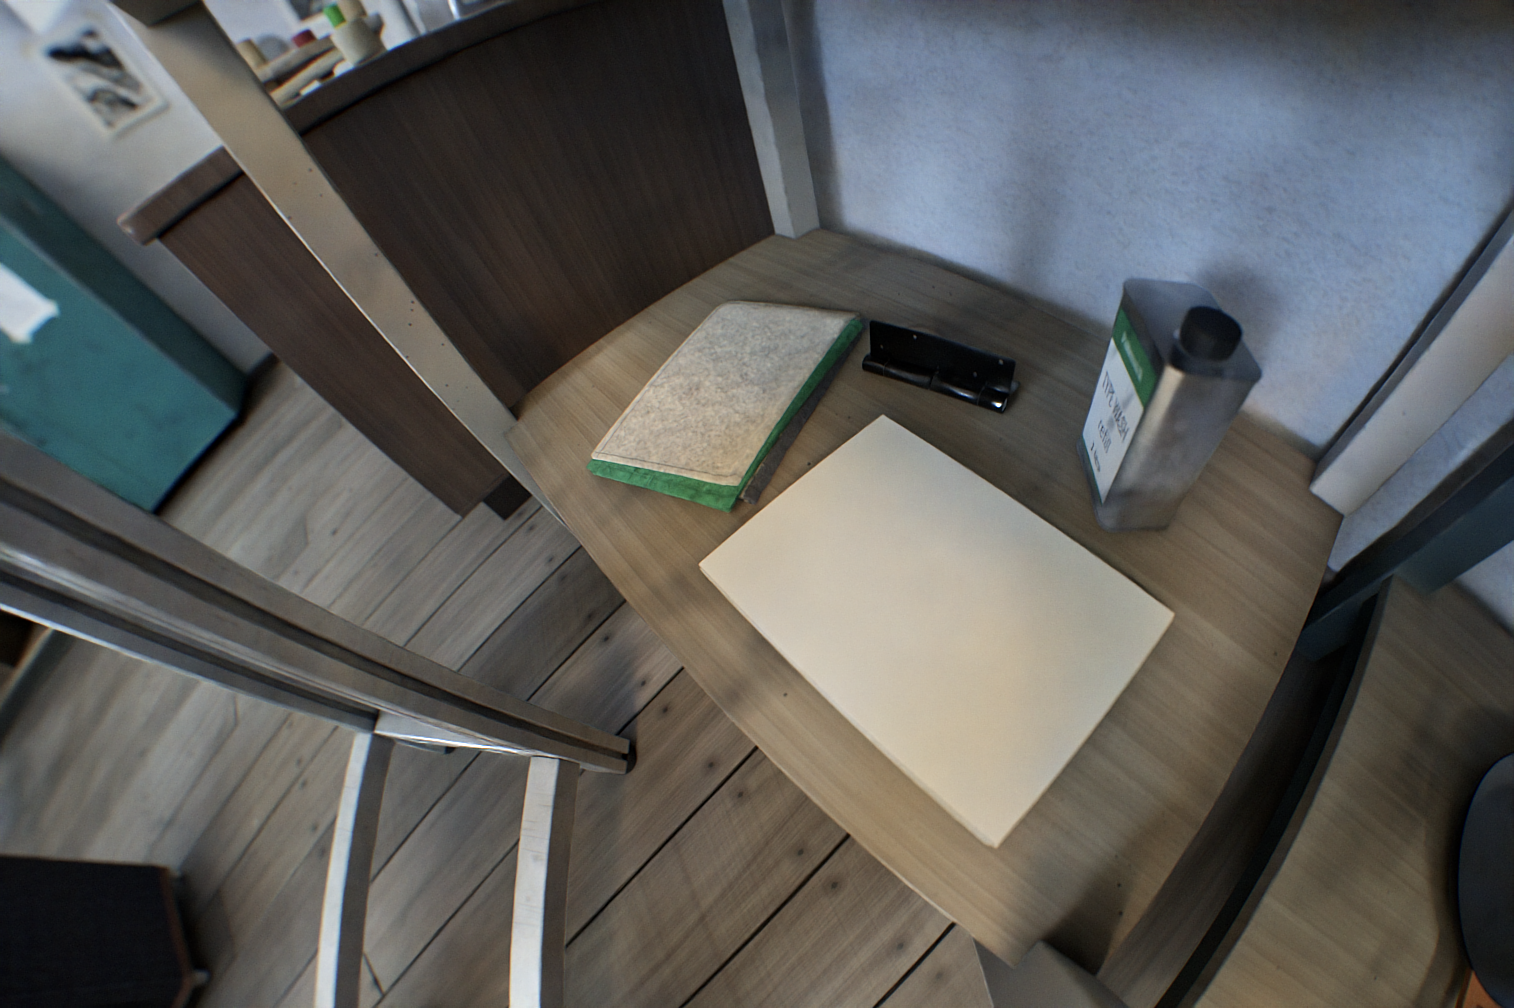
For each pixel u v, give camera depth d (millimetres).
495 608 629
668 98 471
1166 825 297
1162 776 312
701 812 509
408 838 475
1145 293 285
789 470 434
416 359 356
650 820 504
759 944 447
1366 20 173
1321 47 206
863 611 357
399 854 463
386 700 229
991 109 415
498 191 403
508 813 500
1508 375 269
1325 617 500
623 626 612
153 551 98
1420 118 198
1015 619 351
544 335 571
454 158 340
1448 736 321
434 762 524
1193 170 349
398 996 376
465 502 607
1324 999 245
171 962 277
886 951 445
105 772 448
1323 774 322
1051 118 389
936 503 396
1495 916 245
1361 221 284
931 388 461
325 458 845
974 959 438
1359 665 369
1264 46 230
